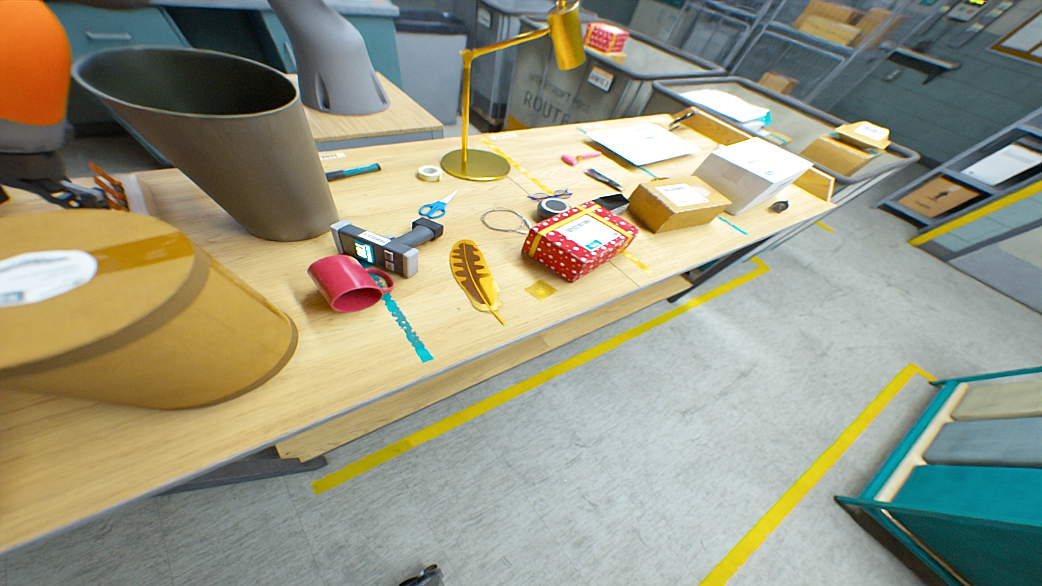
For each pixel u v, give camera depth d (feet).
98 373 0.911
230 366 1.255
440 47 6.808
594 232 2.136
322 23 2.432
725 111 4.514
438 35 6.583
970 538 3.268
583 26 6.585
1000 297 7.637
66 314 0.847
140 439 1.303
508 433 4.049
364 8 4.972
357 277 1.671
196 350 1.082
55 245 0.965
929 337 6.375
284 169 1.530
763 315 6.043
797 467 4.347
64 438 1.268
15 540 1.082
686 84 4.997
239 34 5.821
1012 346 6.595
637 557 3.468
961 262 7.998
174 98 1.601
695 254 2.602
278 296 1.796
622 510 3.719
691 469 4.119
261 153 1.401
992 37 10.061
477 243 2.296
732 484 4.083
